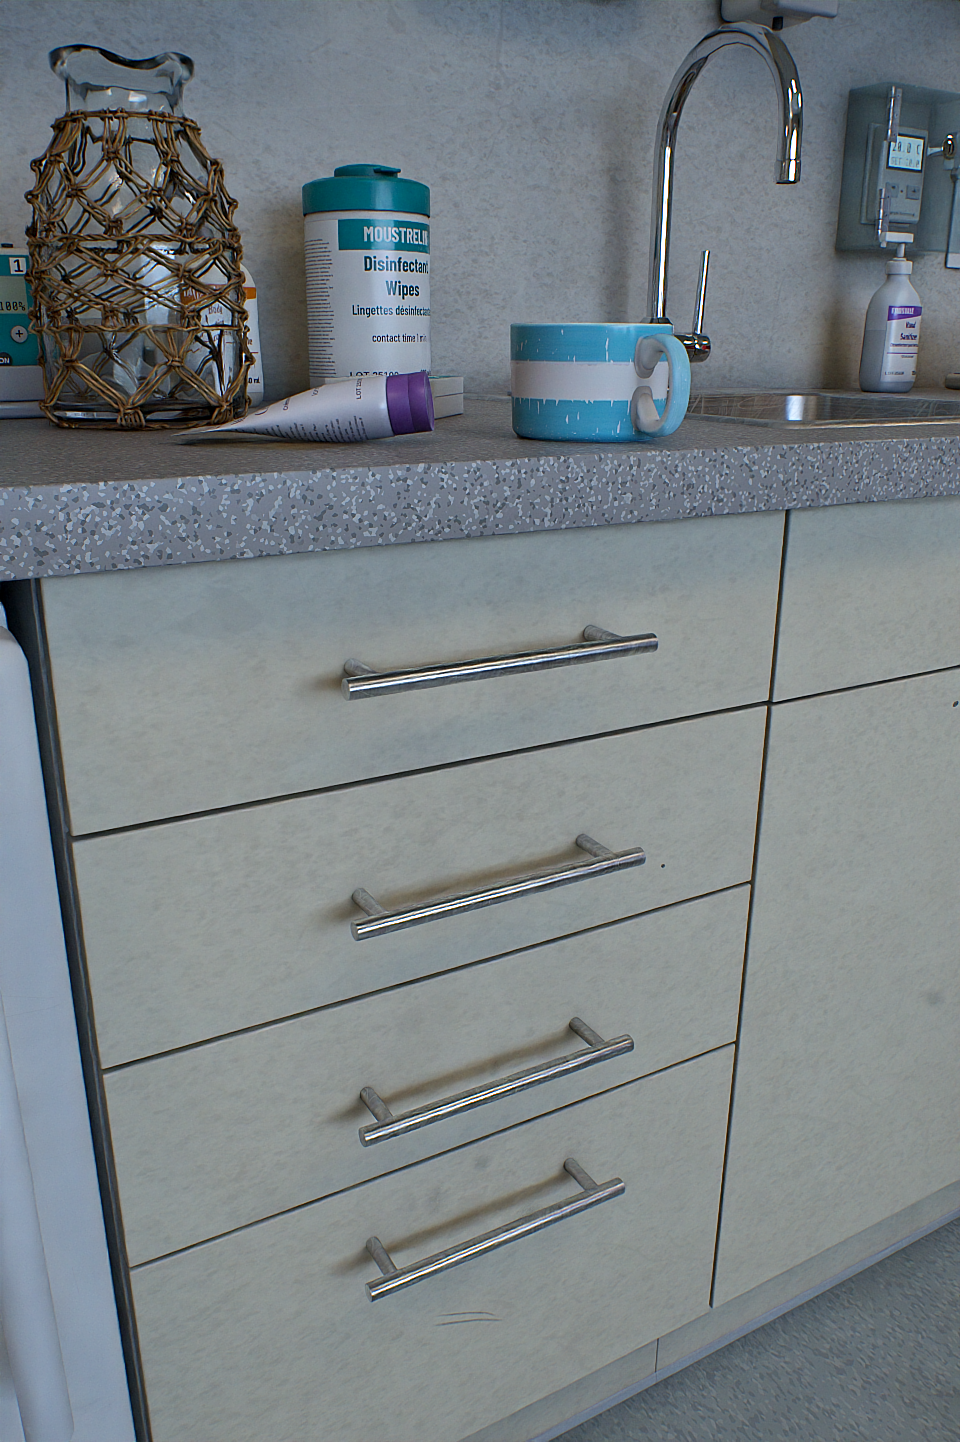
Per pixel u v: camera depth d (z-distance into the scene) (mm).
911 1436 1018
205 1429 725
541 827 719
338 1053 690
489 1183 789
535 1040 771
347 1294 753
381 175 988
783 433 757
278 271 1106
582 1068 740
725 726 775
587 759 722
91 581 536
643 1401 1055
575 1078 802
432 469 565
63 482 485
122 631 551
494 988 739
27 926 494
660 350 648
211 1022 639
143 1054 623
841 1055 958
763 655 774
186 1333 694
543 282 1253
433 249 1178
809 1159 980
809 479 694
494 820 699
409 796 662
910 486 741
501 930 727
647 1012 820
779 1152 954
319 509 541
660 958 810
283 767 616
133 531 500
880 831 895
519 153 1195
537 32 1165
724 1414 1041
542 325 661
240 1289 706
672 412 650
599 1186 793
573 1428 1028
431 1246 779
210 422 777
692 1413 1043
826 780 844
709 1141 901
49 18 948
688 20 1248
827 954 907
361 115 1102
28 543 480
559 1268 854
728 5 1245
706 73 1278
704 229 1338
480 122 1163
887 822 896
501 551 645
